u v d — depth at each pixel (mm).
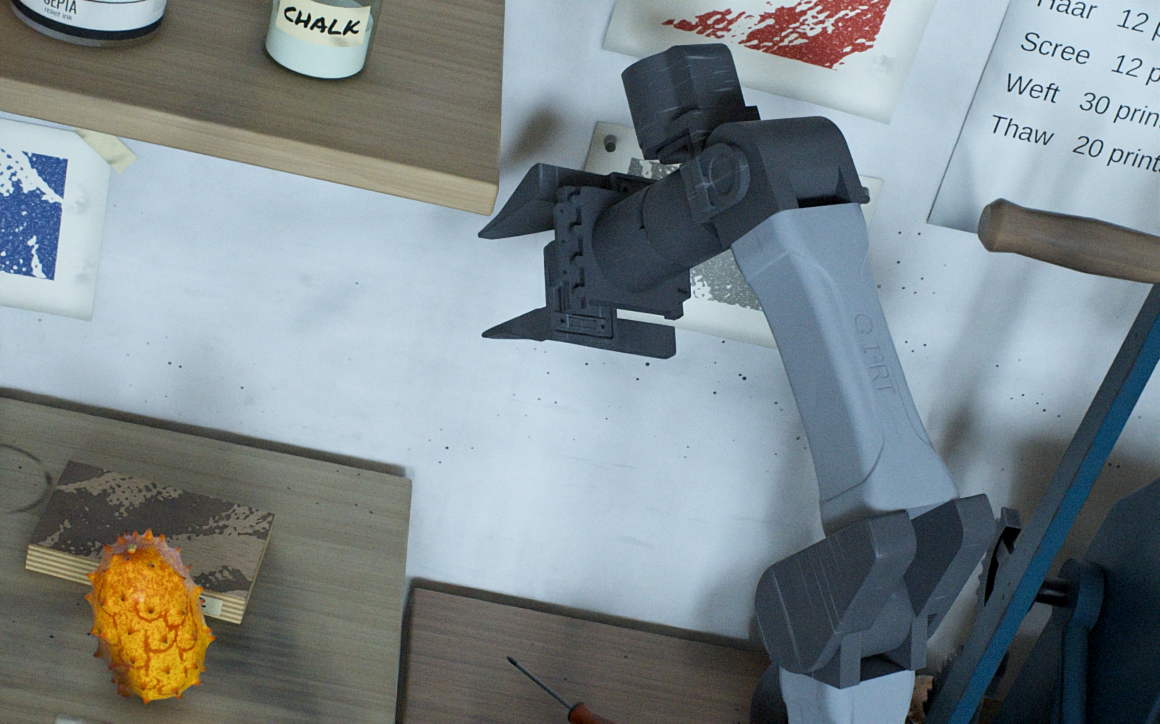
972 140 1691
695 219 1393
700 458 1837
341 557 1716
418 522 1866
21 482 1696
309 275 1747
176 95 1398
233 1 1519
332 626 1650
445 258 1741
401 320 1768
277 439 1823
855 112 1676
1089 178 1708
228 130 1383
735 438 1827
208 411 1809
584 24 1644
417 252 1738
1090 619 1561
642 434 1824
